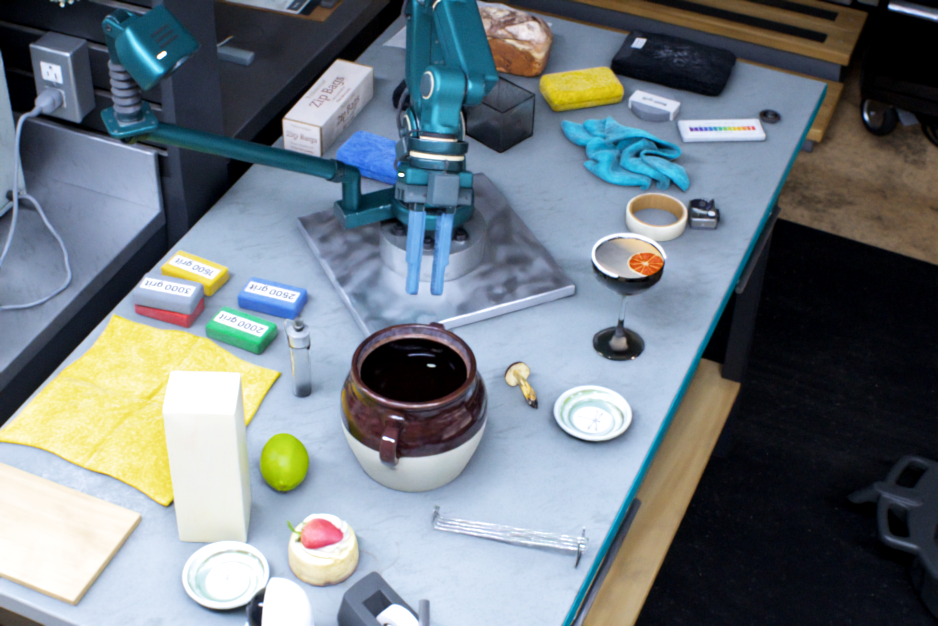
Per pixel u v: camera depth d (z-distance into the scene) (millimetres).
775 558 2893
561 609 1683
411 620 1589
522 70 2522
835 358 3339
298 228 2206
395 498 1805
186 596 1683
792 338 3388
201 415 1612
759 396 3240
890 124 3966
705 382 2947
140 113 1798
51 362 2045
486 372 1978
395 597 1625
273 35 2592
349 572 1704
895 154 3975
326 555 1678
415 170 1723
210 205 2266
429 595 1694
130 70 1686
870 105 3996
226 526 1725
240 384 1656
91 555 1709
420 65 1918
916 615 2789
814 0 4251
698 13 4167
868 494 2826
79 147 2188
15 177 2057
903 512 2799
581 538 1725
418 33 1883
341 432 1888
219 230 2199
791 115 2472
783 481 3049
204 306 2059
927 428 3174
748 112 2475
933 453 3117
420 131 1787
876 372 3307
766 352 3349
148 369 1961
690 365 2002
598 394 1926
